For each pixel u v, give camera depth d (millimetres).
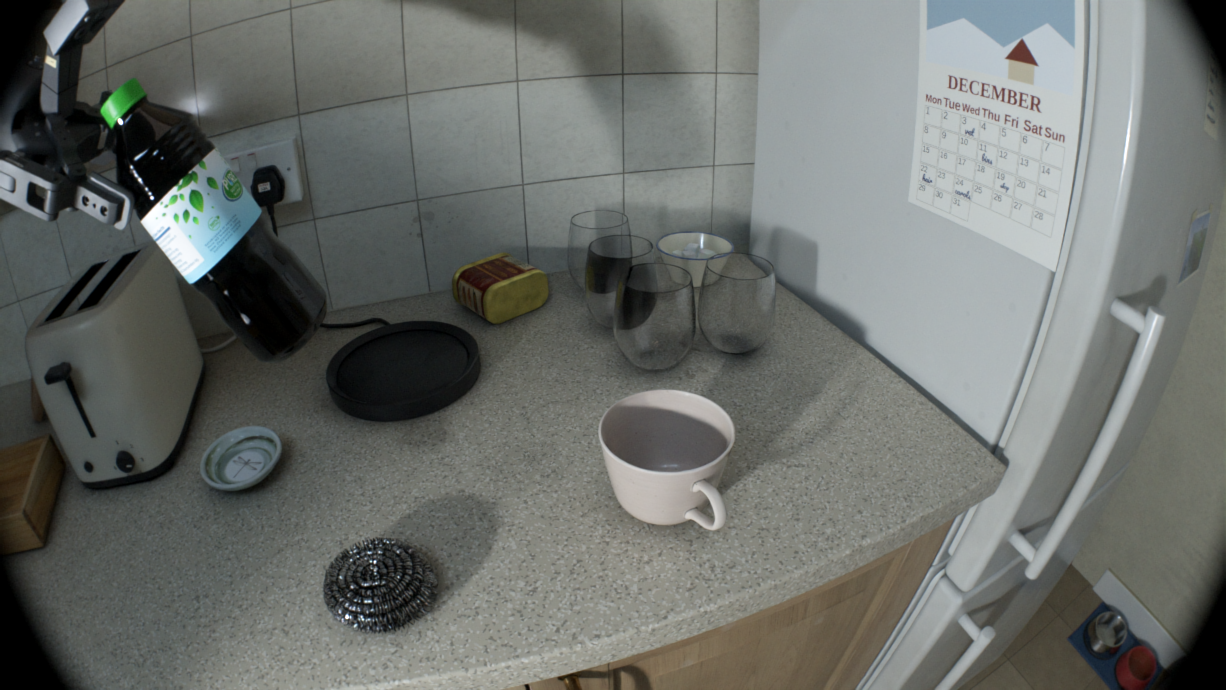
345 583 375
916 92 548
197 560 397
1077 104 360
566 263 913
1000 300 502
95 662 269
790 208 831
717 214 962
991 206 490
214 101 613
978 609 651
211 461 491
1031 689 982
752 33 831
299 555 422
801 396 620
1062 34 348
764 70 809
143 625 320
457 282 780
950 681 631
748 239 1005
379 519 467
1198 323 868
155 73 555
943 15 474
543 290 796
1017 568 640
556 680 440
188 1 529
